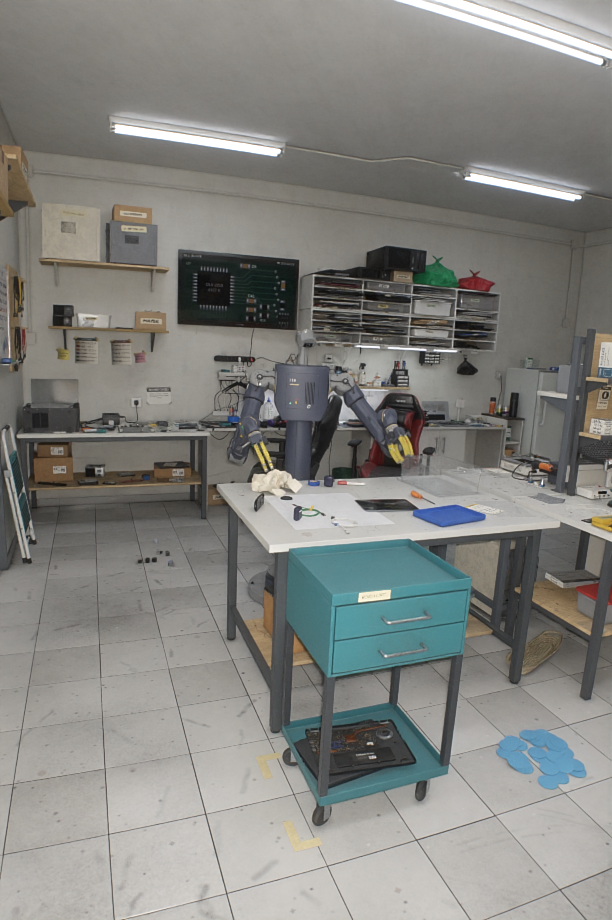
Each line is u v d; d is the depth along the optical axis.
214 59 2.911
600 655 2.893
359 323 5.371
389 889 1.557
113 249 4.606
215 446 5.469
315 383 3.201
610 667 2.778
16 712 2.238
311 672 2.653
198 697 2.418
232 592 2.858
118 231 4.593
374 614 1.631
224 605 3.298
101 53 2.865
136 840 1.680
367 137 3.953
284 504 2.504
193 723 2.246
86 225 4.517
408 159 4.311
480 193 5.193
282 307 5.348
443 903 1.517
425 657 1.728
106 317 4.912
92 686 2.449
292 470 3.322
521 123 3.534
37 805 1.783
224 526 4.728
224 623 3.084
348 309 5.303
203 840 1.696
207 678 2.563
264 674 2.298
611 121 3.385
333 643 1.611
